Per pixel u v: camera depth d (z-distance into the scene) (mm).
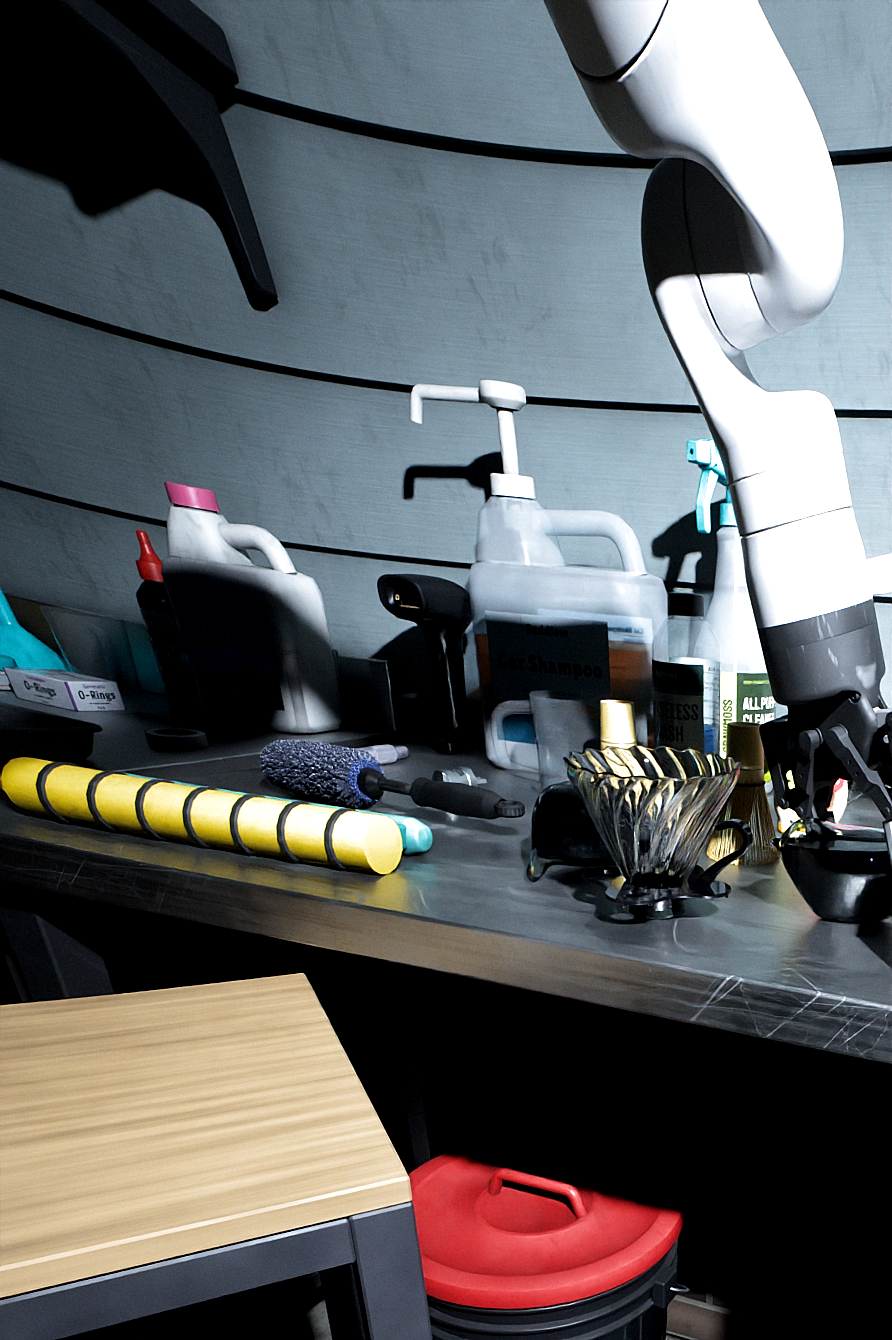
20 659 1385
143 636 1413
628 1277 1068
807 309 577
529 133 1042
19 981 1021
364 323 1163
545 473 1158
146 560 1290
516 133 1046
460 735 1223
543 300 1091
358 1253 550
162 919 1648
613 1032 1437
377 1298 567
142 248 1225
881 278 982
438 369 1151
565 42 503
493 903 737
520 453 1160
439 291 1125
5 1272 470
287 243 1166
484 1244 1087
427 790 899
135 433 1317
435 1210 1137
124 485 1348
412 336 1149
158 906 783
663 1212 1145
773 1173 1442
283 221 1161
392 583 1130
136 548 1387
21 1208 507
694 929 712
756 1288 1543
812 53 951
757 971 647
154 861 775
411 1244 563
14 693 1316
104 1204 512
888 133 945
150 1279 503
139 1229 496
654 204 568
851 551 627
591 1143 1273
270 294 1177
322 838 765
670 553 1141
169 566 1217
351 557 1287
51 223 1252
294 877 763
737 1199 1484
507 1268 1052
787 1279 1514
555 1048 1484
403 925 710
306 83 1103
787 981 634
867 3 932
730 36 508
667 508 1125
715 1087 1415
